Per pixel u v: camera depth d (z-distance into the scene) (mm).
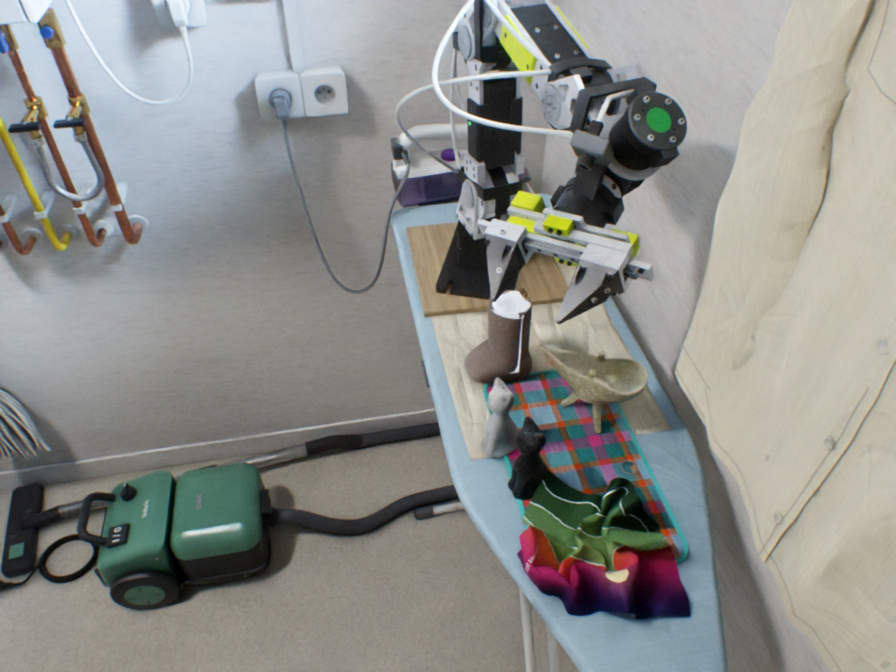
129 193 1383
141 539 1543
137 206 1405
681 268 960
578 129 704
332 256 1579
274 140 1364
